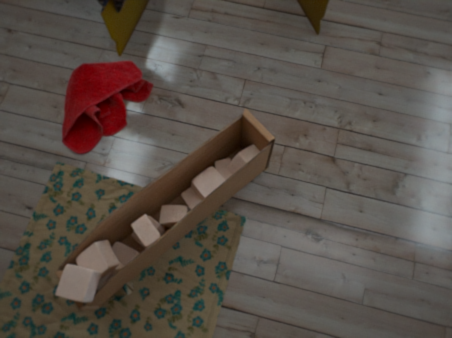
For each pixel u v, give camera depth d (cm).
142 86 68.1
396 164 63.6
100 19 73.6
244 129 57.0
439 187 62.2
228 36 72.0
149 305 57.1
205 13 73.7
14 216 61.7
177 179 56.1
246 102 67.6
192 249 59.6
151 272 58.6
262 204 61.7
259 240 60.0
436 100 67.2
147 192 52.4
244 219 60.9
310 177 63.1
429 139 64.9
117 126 66.1
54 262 59.3
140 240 52.0
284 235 60.1
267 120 66.4
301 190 62.4
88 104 64.1
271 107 67.2
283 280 58.0
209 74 69.4
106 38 72.2
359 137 65.2
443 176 62.8
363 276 58.0
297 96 67.8
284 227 60.5
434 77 68.6
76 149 64.9
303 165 63.7
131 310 56.9
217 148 57.5
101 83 65.2
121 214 52.0
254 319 56.4
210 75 69.4
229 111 67.0
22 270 59.0
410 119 66.1
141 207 54.9
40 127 66.6
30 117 67.2
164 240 51.5
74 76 65.7
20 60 70.9
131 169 63.9
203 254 59.3
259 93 68.1
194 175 59.8
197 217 55.8
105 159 64.6
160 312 56.8
